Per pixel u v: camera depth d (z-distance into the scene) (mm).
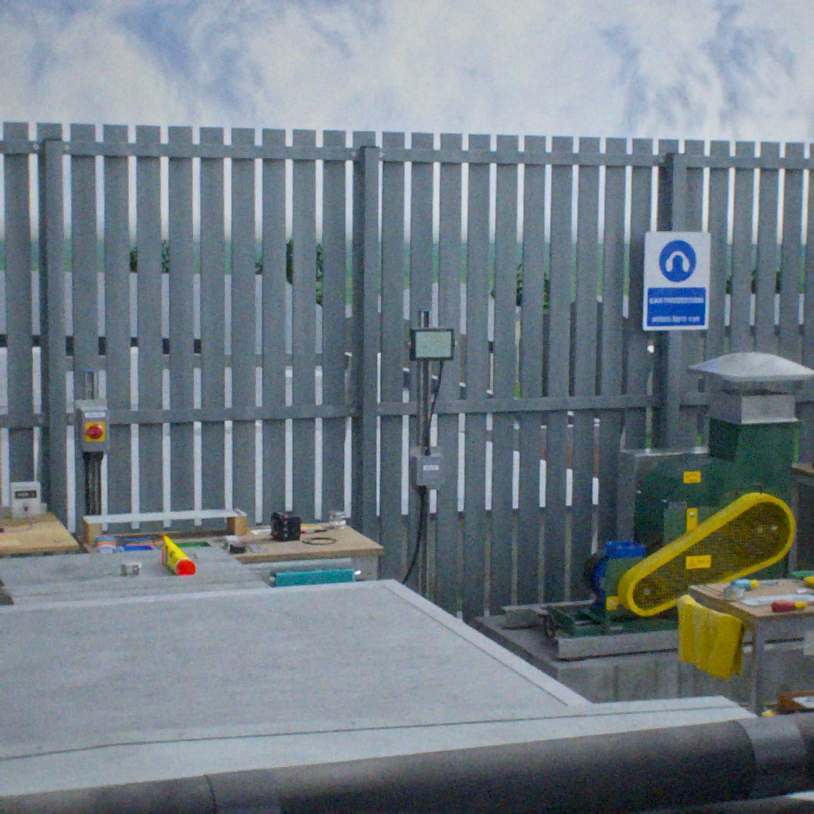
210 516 5931
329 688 2722
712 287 7156
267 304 6516
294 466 6624
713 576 6224
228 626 3122
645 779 1363
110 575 4197
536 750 1350
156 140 6305
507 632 6504
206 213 6398
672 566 6110
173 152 6301
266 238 6486
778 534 6246
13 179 6147
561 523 7040
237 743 2064
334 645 2992
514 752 1345
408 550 6826
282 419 6587
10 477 6261
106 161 6252
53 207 6116
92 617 3182
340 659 2899
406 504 8221
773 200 7208
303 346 6583
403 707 2621
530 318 6891
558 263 6906
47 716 2558
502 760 1335
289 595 3379
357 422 6691
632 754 1366
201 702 2638
